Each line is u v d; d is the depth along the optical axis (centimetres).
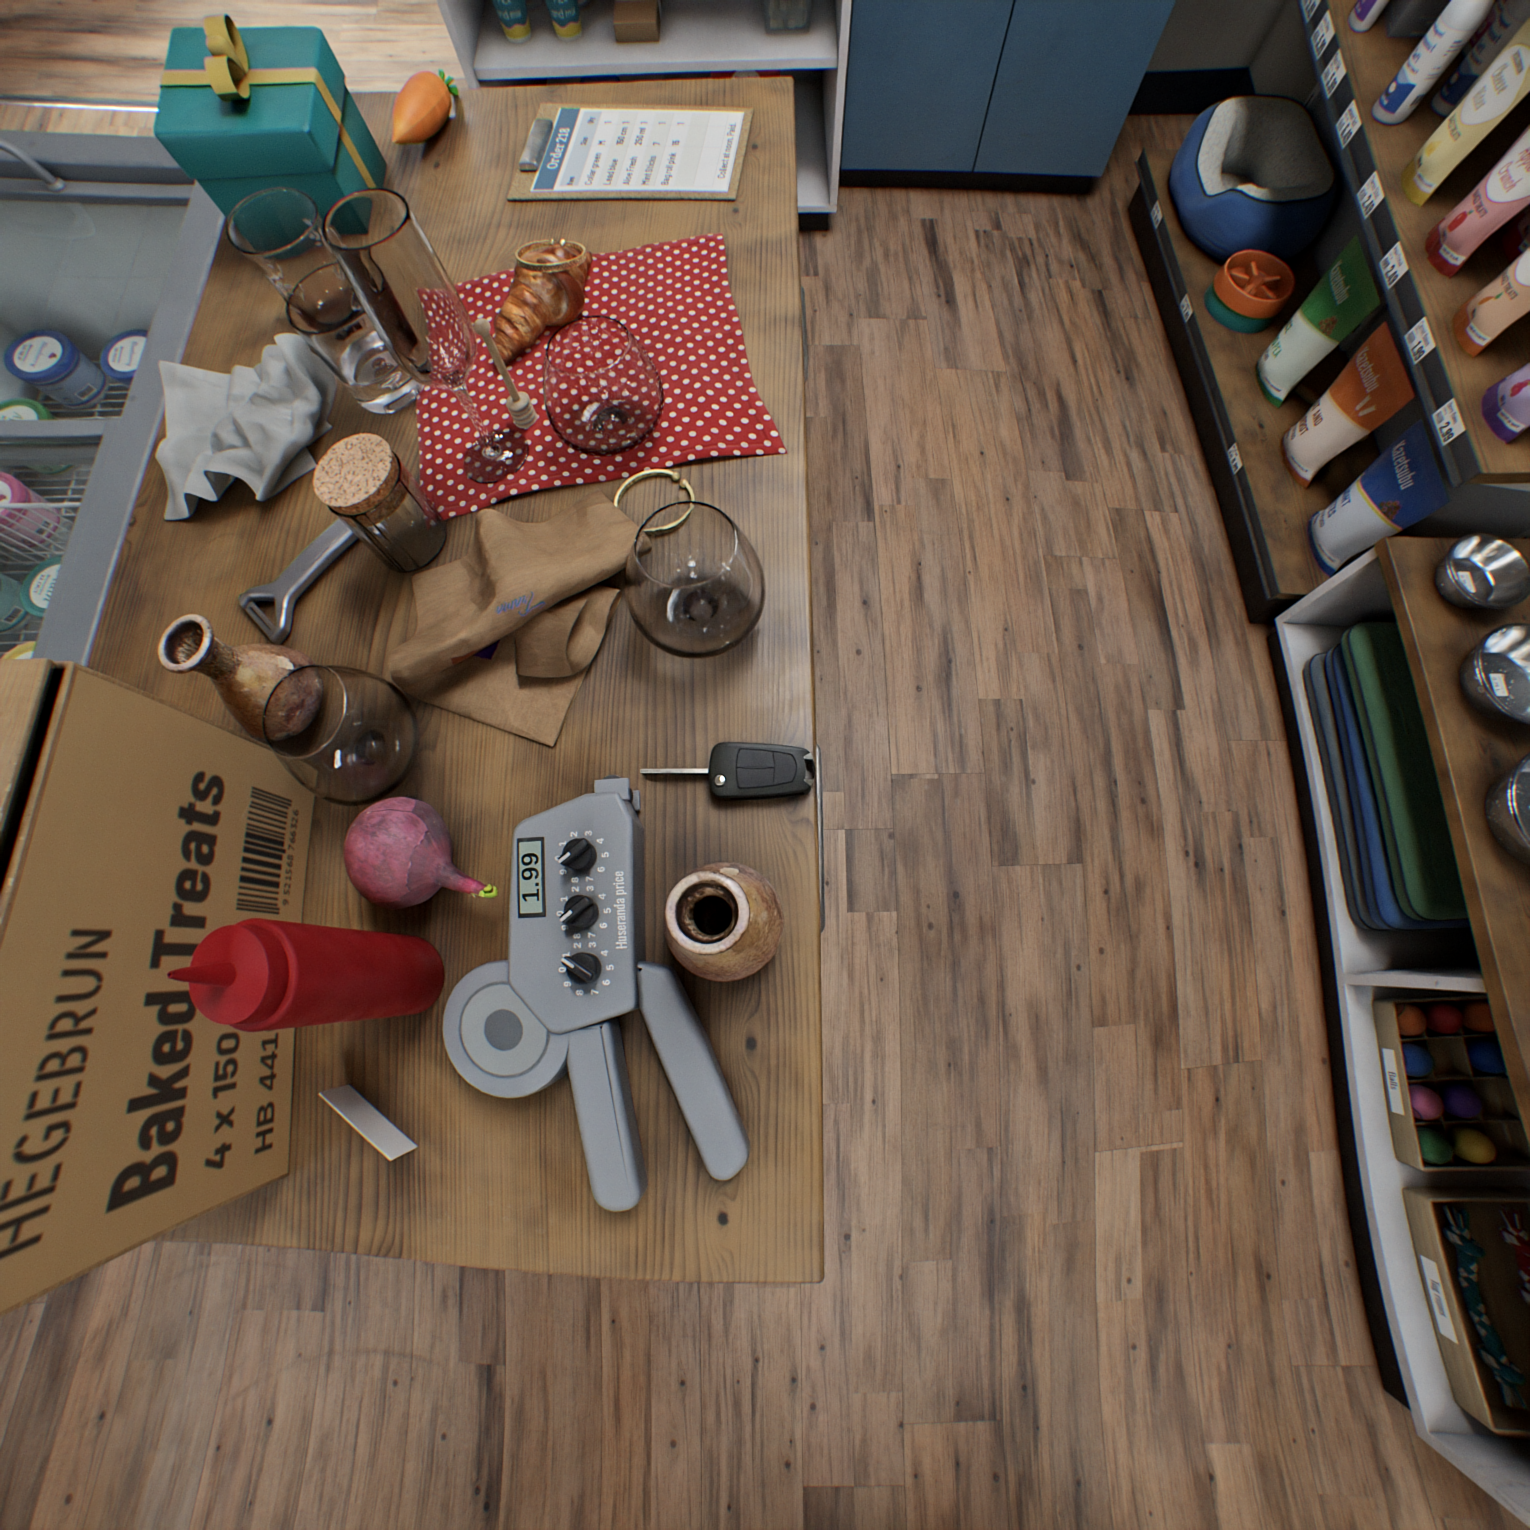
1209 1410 109.8
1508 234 103.9
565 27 136.8
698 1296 116.7
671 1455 109.3
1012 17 142.8
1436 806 108.3
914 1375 112.5
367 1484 108.4
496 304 58.9
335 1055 43.2
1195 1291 114.8
